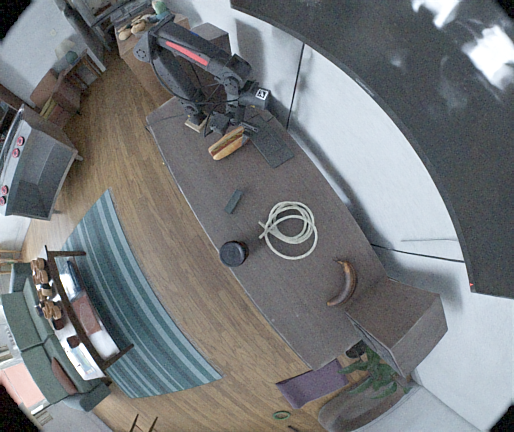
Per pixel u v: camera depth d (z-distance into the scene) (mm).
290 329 527
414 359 242
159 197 1120
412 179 335
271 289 547
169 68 334
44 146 923
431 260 380
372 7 94
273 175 599
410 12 63
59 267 1016
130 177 1143
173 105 647
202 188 593
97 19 817
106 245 1063
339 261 541
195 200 587
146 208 1110
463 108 95
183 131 626
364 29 133
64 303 572
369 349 666
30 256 1011
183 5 533
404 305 340
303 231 564
